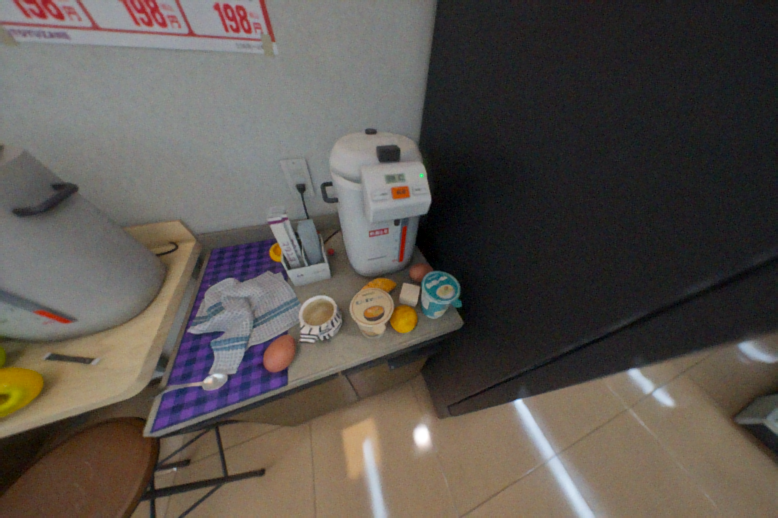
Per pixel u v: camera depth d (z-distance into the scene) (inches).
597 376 11.74
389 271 24.31
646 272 8.81
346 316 21.11
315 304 19.56
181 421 14.83
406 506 35.44
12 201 11.68
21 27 12.43
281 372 17.30
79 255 14.20
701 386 51.17
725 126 6.42
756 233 6.33
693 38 6.60
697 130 6.90
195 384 15.98
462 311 24.26
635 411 46.79
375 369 28.31
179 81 16.00
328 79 18.84
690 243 7.55
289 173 23.27
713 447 43.15
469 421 43.91
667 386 50.75
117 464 19.86
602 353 11.23
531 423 44.25
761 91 5.80
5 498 18.13
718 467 41.04
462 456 40.12
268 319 20.28
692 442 43.52
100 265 15.26
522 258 14.64
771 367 55.38
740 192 6.43
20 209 11.71
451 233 22.74
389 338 19.80
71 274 13.90
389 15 17.24
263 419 27.34
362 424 42.61
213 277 23.44
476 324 22.07
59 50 13.40
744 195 6.38
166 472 36.61
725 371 54.00
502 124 13.77
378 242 20.05
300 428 41.66
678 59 6.94
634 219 8.80
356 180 15.97
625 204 8.96
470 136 16.78
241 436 40.37
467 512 35.35
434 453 40.20
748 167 6.22
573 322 12.23
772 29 5.50
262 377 16.98
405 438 41.48
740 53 5.96
